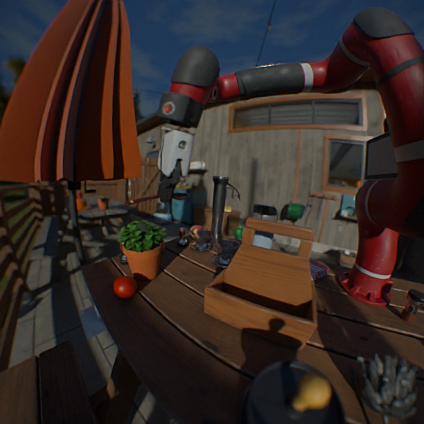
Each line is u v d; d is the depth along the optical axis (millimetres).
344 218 2147
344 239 2171
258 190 3042
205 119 3569
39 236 1037
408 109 125
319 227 2426
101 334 700
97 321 781
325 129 2113
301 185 2536
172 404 120
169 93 211
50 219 1604
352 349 186
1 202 541
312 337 237
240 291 350
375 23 103
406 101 123
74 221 669
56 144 436
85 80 446
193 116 262
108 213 1263
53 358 250
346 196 2056
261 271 316
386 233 303
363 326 233
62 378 212
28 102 317
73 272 1230
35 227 1428
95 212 1166
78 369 258
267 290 313
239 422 97
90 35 342
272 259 300
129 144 702
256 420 86
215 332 265
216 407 122
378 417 75
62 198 1983
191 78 213
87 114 497
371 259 331
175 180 297
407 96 118
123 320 253
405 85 114
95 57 439
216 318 305
